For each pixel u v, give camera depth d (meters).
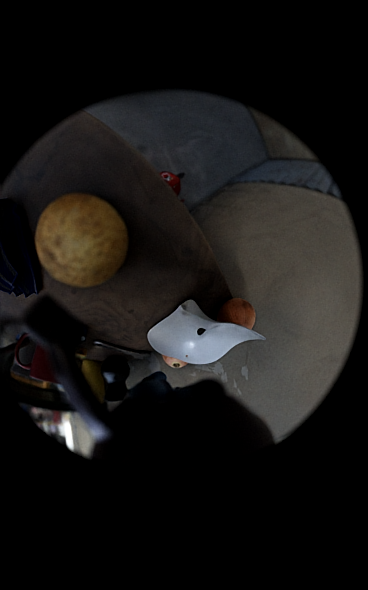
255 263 0.260
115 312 0.135
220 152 0.427
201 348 0.179
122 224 0.060
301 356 0.086
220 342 0.167
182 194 0.649
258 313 0.202
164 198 0.068
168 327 0.186
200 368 0.221
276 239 0.232
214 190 0.661
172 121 0.230
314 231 0.130
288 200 0.220
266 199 0.309
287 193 0.227
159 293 0.134
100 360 0.283
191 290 0.149
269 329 0.167
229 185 0.594
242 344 0.193
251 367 0.151
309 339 0.088
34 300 0.077
